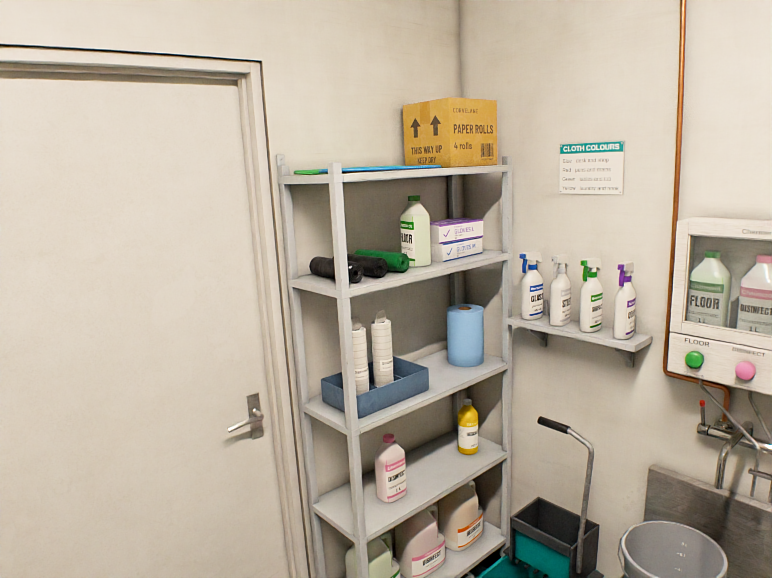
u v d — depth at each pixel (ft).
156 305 4.819
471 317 6.268
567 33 5.480
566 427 5.661
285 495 5.909
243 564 5.778
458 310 6.387
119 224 4.520
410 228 5.542
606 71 5.254
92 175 4.328
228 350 5.345
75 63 3.980
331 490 6.129
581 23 5.347
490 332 7.007
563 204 5.890
